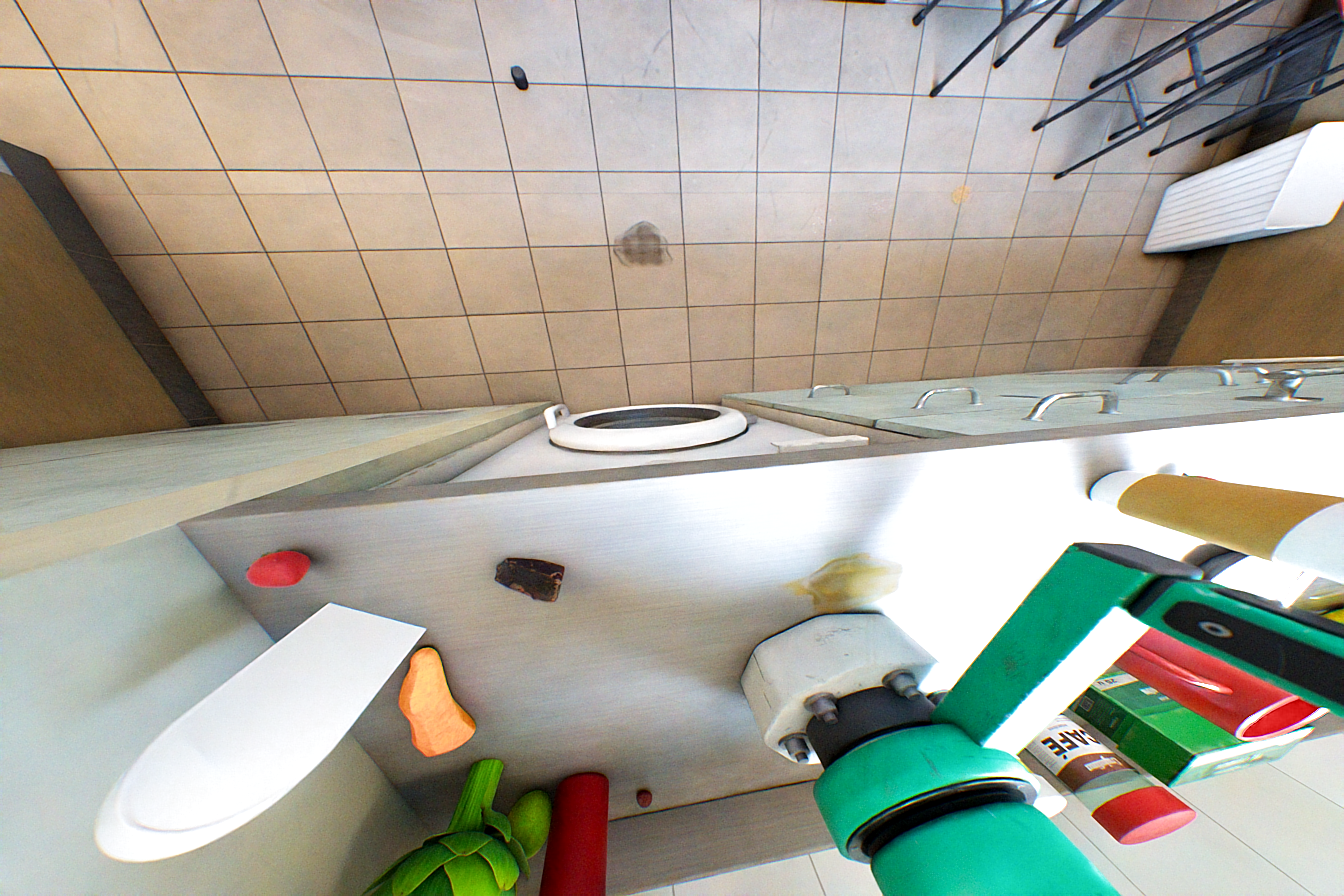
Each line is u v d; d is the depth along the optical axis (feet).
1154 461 0.747
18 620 0.384
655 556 0.666
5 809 0.361
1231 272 3.429
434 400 3.210
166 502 0.646
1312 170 2.933
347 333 2.900
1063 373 3.355
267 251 2.617
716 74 2.554
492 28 2.307
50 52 2.098
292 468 0.889
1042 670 0.490
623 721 0.865
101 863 0.415
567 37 2.372
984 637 0.933
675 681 0.829
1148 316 3.883
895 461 0.652
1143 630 0.466
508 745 0.841
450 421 1.939
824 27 2.530
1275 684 0.334
